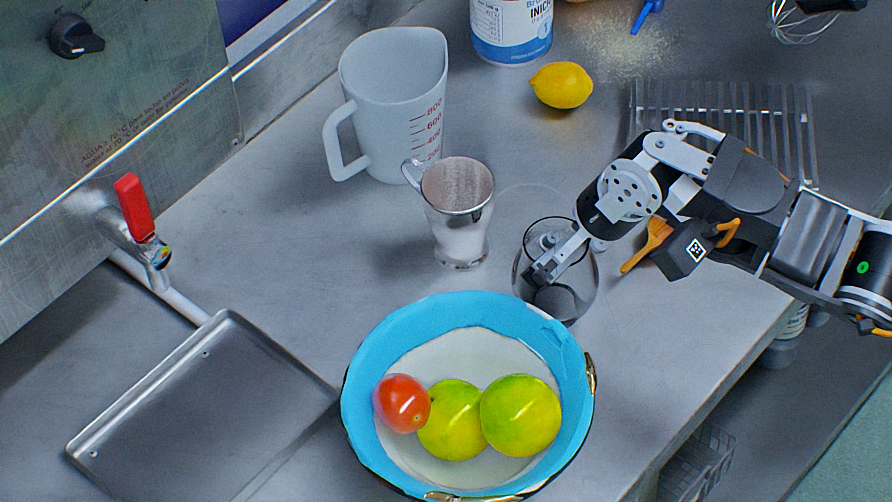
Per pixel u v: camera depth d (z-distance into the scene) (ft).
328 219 5.293
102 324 5.044
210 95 4.197
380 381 4.448
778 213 4.034
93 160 3.947
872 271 4.031
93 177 3.981
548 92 5.475
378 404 4.401
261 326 5.012
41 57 3.608
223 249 5.227
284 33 5.423
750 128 5.483
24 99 3.635
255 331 4.929
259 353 4.925
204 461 4.677
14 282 3.945
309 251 5.205
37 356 4.973
